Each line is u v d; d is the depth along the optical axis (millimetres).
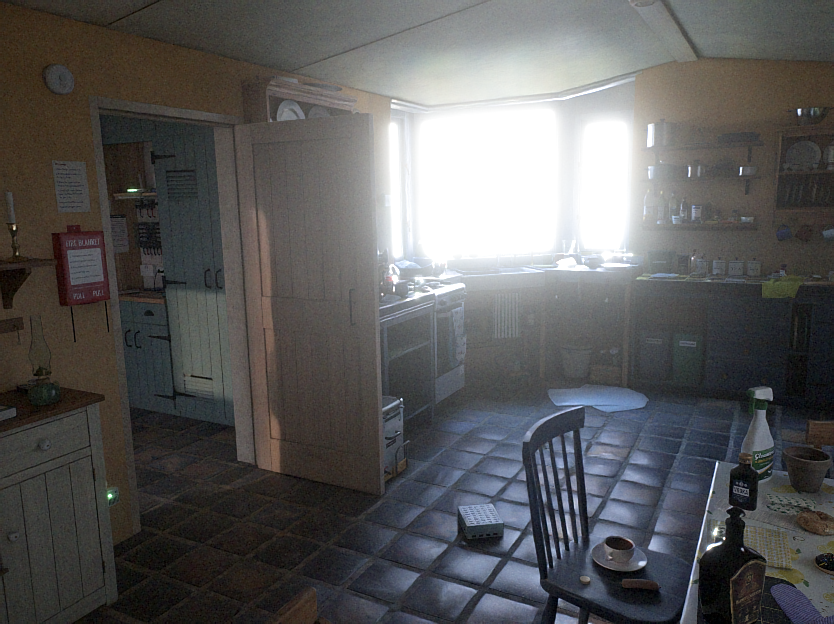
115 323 3000
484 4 3302
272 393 3765
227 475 3826
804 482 1773
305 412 3670
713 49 4855
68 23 2725
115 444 3043
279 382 3726
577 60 4768
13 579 2282
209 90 3400
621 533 3083
